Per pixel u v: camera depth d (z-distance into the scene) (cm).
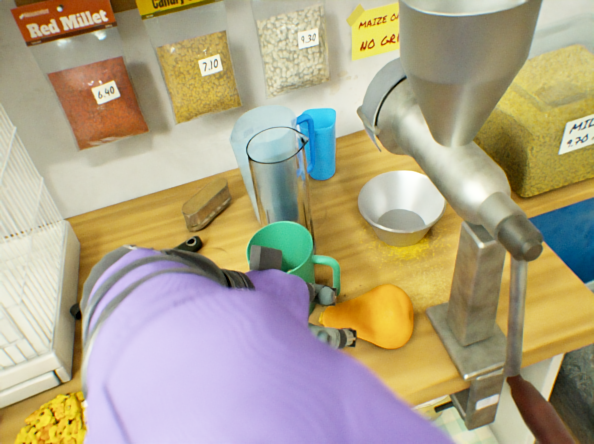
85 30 68.1
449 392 56.8
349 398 10.3
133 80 78.2
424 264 67.3
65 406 57.6
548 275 63.3
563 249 88.6
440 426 94.9
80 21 67.3
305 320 42.6
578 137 75.5
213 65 73.1
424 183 73.1
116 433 11.4
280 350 11.4
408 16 41.0
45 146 80.2
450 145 48.6
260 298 14.3
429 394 55.8
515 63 40.7
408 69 43.9
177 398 10.8
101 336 18.8
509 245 42.2
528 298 61.1
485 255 47.7
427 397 56.1
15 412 59.8
